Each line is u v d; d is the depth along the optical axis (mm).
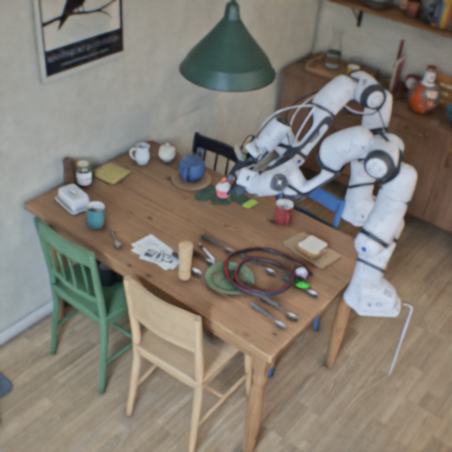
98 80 3042
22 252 3136
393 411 3136
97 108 3116
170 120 3612
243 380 2990
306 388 3207
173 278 2646
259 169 4678
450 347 3505
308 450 2927
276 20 4029
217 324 2460
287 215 2920
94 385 3126
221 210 3051
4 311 3215
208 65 2290
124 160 3339
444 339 3550
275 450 2915
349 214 3046
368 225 2349
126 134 3367
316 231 2975
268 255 2810
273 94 4394
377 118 2740
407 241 4238
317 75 4208
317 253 2795
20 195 2966
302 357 3367
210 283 2609
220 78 2280
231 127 4151
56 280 2988
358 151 2234
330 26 4392
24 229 3079
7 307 3220
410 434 3038
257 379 2533
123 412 3015
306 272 2677
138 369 2839
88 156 3211
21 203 2992
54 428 2921
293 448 2930
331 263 2794
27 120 2810
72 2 2717
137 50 3163
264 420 3038
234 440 2940
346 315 3079
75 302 2914
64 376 3156
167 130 3630
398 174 2190
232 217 3013
